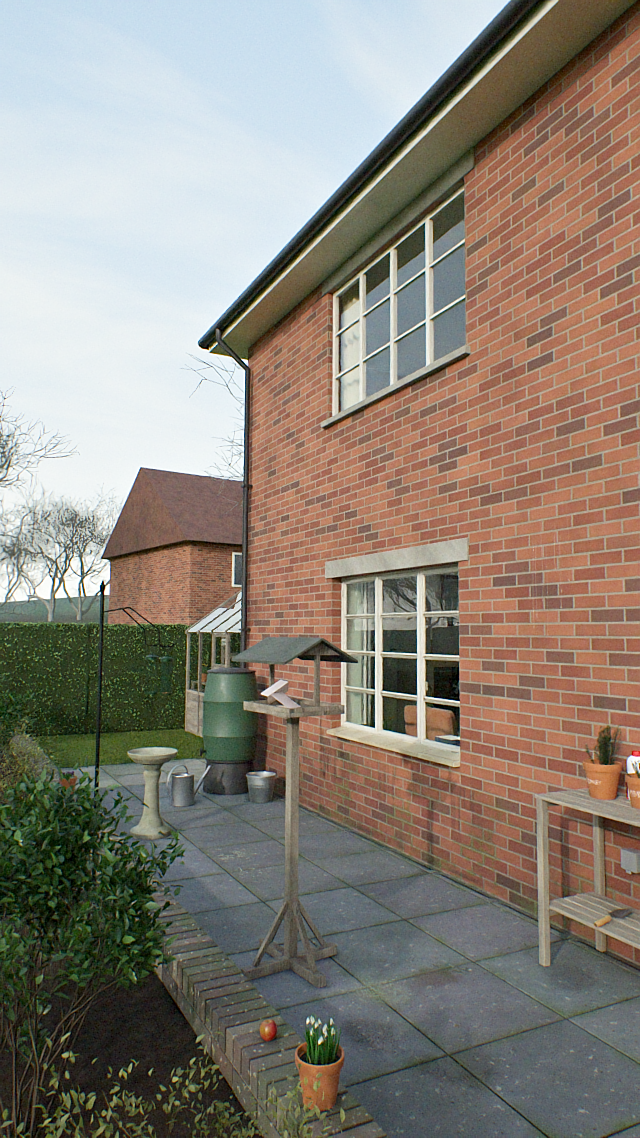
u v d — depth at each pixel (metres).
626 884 3.713
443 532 5.185
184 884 4.730
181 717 12.309
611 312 3.955
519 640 4.466
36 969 3.526
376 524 5.983
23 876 2.147
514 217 4.672
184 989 3.123
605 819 3.845
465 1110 2.508
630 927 3.362
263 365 8.264
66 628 11.641
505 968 3.572
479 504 4.853
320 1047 2.252
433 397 5.362
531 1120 2.459
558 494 4.237
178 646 12.397
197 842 5.672
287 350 7.699
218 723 7.381
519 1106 2.529
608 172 4.015
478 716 4.769
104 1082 2.652
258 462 8.269
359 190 5.728
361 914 4.245
